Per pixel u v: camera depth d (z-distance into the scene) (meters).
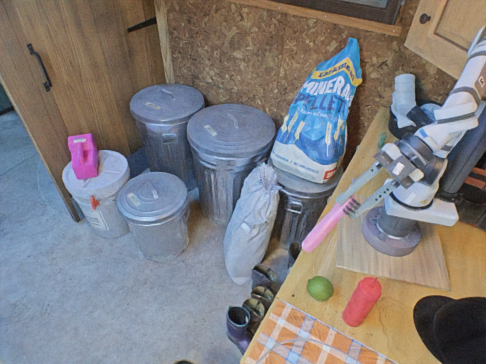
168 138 2.007
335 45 1.603
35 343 1.594
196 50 2.052
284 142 1.645
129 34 1.937
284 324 0.827
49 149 1.759
